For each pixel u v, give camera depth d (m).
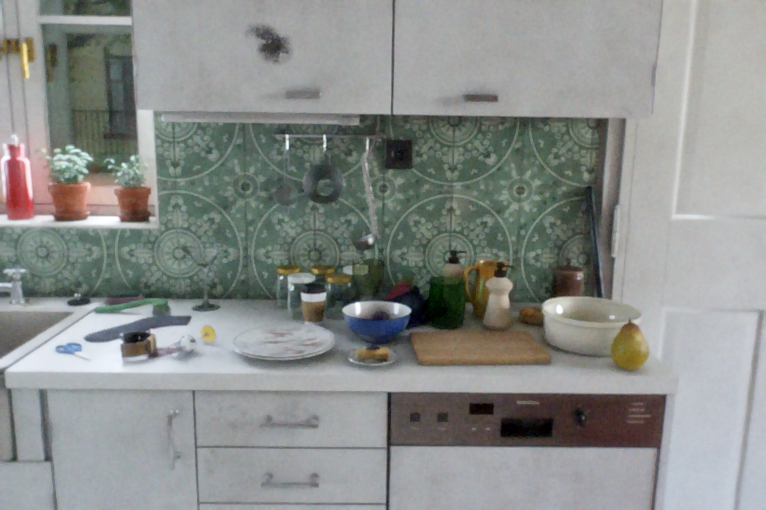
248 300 1.955
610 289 1.966
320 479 1.460
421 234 1.943
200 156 1.891
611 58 1.539
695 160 1.885
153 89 1.538
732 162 1.887
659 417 1.438
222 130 1.878
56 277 1.953
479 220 1.938
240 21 1.512
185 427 1.432
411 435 1.439
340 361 1.466
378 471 1.458
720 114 1.861
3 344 1.814
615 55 1.538
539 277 1.973
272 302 1.938
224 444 1.441
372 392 1.423
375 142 1.890
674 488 2.080
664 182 1.891
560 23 1.523
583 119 1.886
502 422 1.436
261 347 1.512
